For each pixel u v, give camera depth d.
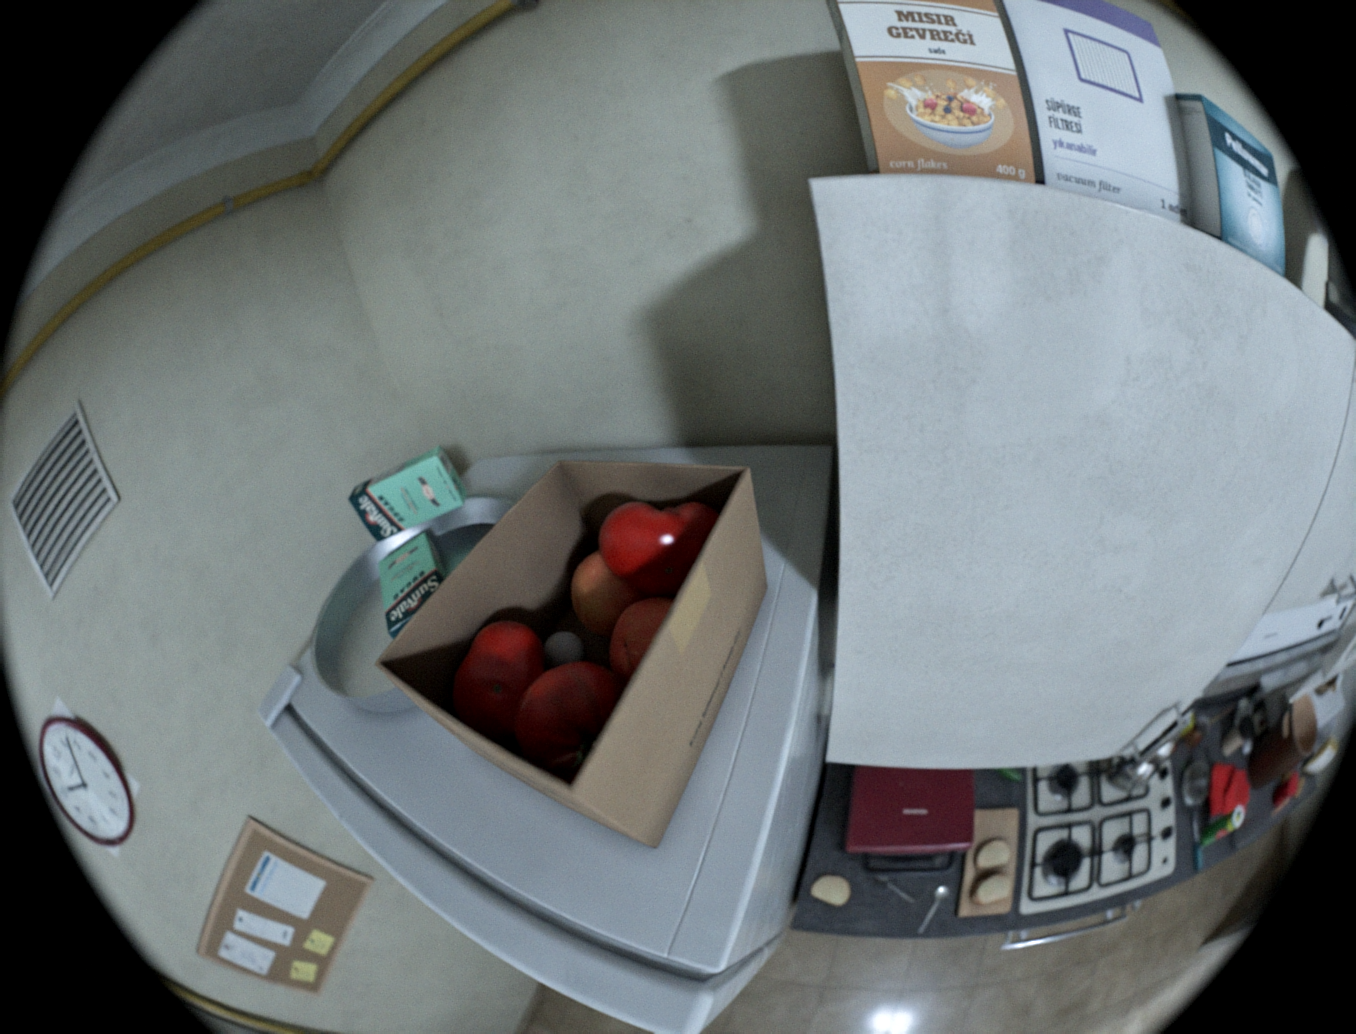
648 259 0.542
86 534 0.180
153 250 0.214
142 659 0.278
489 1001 0.802
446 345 0.741
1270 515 0.126
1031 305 0.174
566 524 0.446
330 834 0.580
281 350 0.568
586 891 0.229
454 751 0.339
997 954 0.801
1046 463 0.224
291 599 0.620
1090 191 0.199
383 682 0.416
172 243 0.259
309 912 0.420
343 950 0.449
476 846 0.262
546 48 0.350
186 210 0.257
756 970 0.380
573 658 0.373
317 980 0.310
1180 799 0.464
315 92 0.346
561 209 0.521
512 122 0.438
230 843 0.331
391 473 0.556
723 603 0.317
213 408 0.445
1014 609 0.305
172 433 0.365
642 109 0.401
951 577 0.309
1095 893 0.444
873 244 0.190
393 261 0.643
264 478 0.567
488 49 0.352
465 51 0.353
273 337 0.544
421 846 0.265
